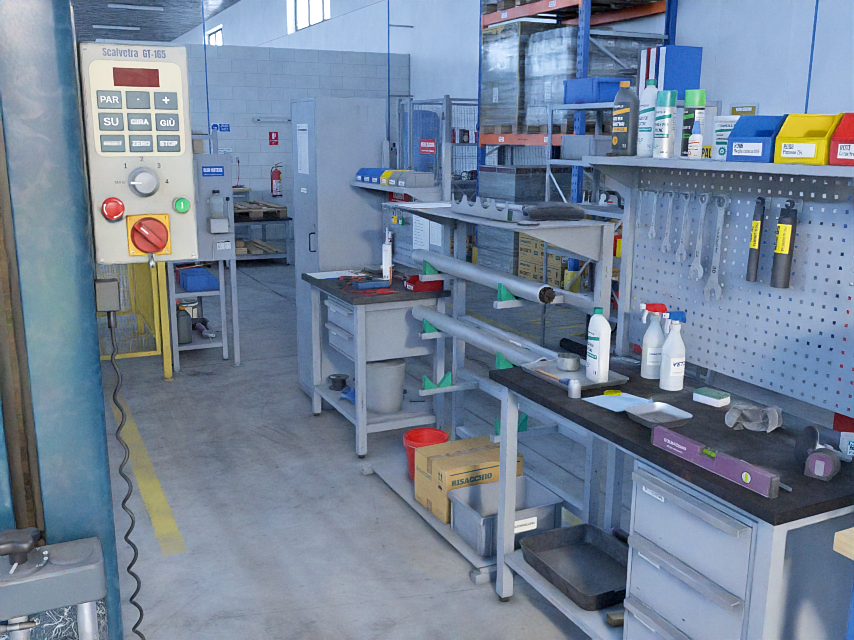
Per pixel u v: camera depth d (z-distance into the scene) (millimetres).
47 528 1334
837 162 1986
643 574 2321
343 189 4986
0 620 1223
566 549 3063
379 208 5111
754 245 2461
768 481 1904
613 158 2716
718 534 2043
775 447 2218
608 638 2527
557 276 8426
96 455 1345
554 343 6355
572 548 3071
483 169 9571
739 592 1998
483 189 9613
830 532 2048
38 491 1514
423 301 4423
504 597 3076
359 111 4932
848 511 1998
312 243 5096
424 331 3958
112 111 1287
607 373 2767
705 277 2721
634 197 3000
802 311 2390
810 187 2327
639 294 3024
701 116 2528
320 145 4871
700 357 2775
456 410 4393
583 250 3125
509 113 8956
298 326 5531
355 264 5117
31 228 1236
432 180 4341
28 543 1233
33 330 1265
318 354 5029
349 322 4389
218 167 5858
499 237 9386
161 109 1317
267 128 13156
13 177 1212
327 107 4843
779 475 2035
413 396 4855
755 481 1937
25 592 1229
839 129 1997
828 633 2128
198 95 12608
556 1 8098
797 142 2080
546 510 3409
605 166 2913
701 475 2033
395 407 4567
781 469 2072
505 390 2910
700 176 2700
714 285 2640
